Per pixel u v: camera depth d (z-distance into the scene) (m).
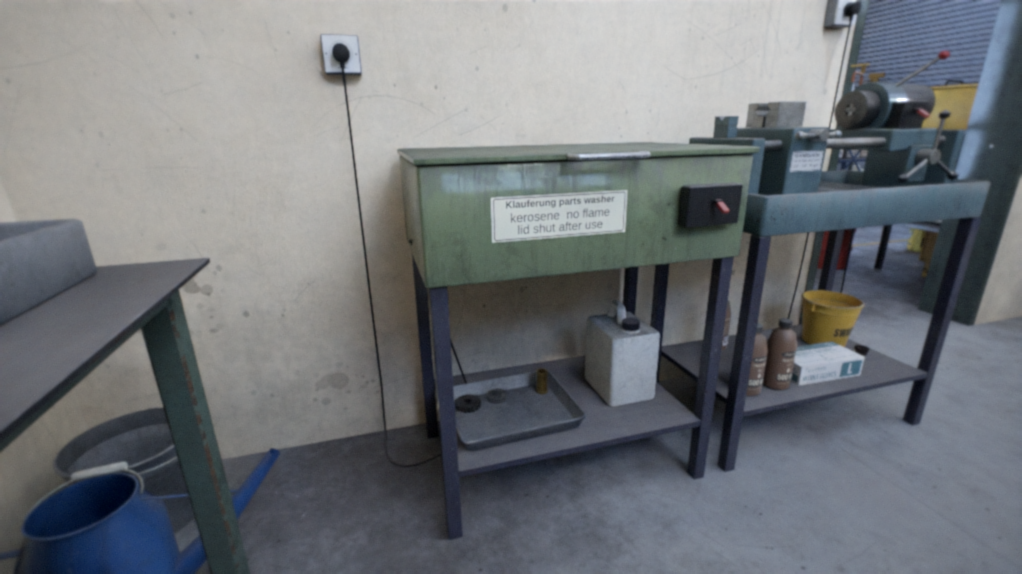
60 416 1.239
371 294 1.462
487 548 1.153
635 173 1.010
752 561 1.107
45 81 1.097
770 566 1.094
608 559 1.118
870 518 1.222
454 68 1.337
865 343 2.188
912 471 1.383
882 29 7.865
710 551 1.135
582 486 1.347
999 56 2.131
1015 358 2.028
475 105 1.382
